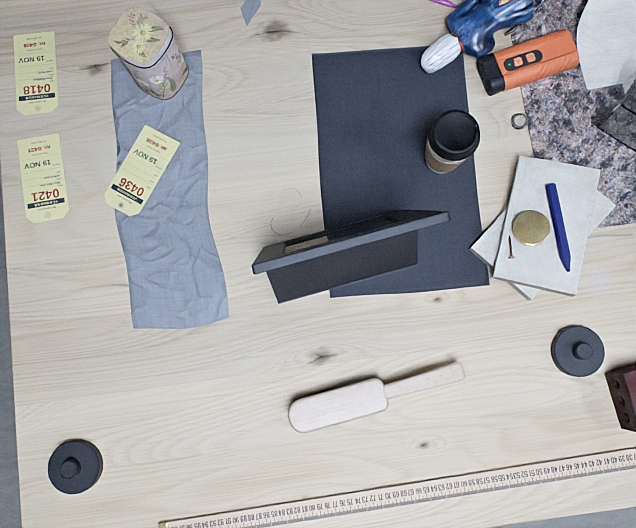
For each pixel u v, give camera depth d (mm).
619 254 839
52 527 788
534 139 860
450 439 803
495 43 884
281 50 883
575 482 795
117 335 824
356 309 828
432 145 759
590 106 867
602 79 871
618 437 803
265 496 793
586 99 868
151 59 766
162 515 790
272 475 797
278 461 799
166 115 868
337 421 771
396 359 818
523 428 805
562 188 808
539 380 814
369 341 822
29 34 887
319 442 803
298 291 815
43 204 850
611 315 827
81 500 793
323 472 797
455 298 830
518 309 828
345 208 847
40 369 817
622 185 850
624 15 885
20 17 891
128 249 839
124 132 864
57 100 872
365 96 872
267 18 890
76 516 790
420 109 869
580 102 868
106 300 831
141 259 837
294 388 813
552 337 822
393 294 831
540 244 796
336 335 823
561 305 829
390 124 866
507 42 884
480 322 825
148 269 835
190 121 866
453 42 839
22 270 837
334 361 818
